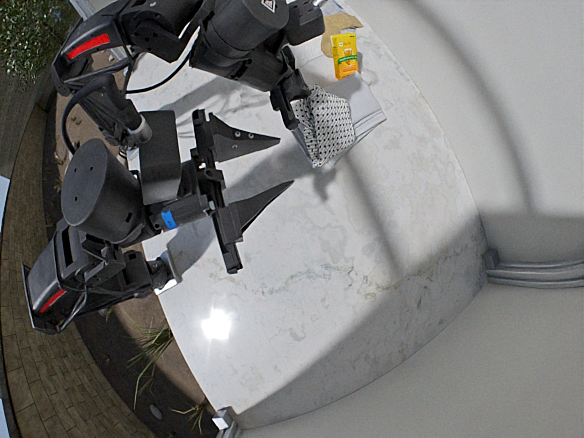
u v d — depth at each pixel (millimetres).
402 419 226
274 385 376
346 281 405
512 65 152
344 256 411
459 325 349
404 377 327
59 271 85
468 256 402
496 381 139
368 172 432
